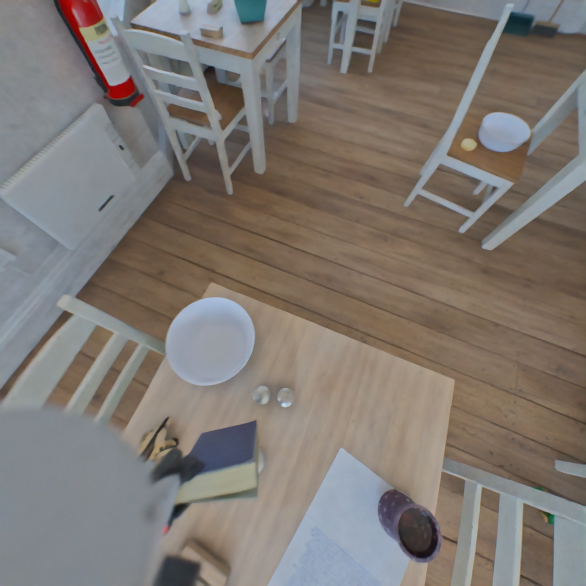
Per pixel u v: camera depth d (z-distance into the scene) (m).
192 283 1.612
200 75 1.208
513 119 1.439
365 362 0.696
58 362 0.620
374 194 1.900
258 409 0.650
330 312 1.542
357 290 1.598
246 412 0.647
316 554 0.541
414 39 2.735
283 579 0.526
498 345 1.470
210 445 0.457
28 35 1.008
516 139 1.443
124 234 1.742
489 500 1.190
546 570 1.097
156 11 1.431
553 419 1.323
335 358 0.700
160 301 1.563
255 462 0.385
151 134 1.682
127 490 0.117
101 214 1.476
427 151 2.079
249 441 0.444
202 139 2.119
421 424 0.638
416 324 1.516
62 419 0.124
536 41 2.733
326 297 1.579
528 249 1.722
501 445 1.276
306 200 1.876
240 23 1.385
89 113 1.248
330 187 1.925
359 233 1.765
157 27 1.365
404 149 2.086
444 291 1.599
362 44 2.693
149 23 1.380
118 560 0.095
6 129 1.046
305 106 2.292
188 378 0.587
